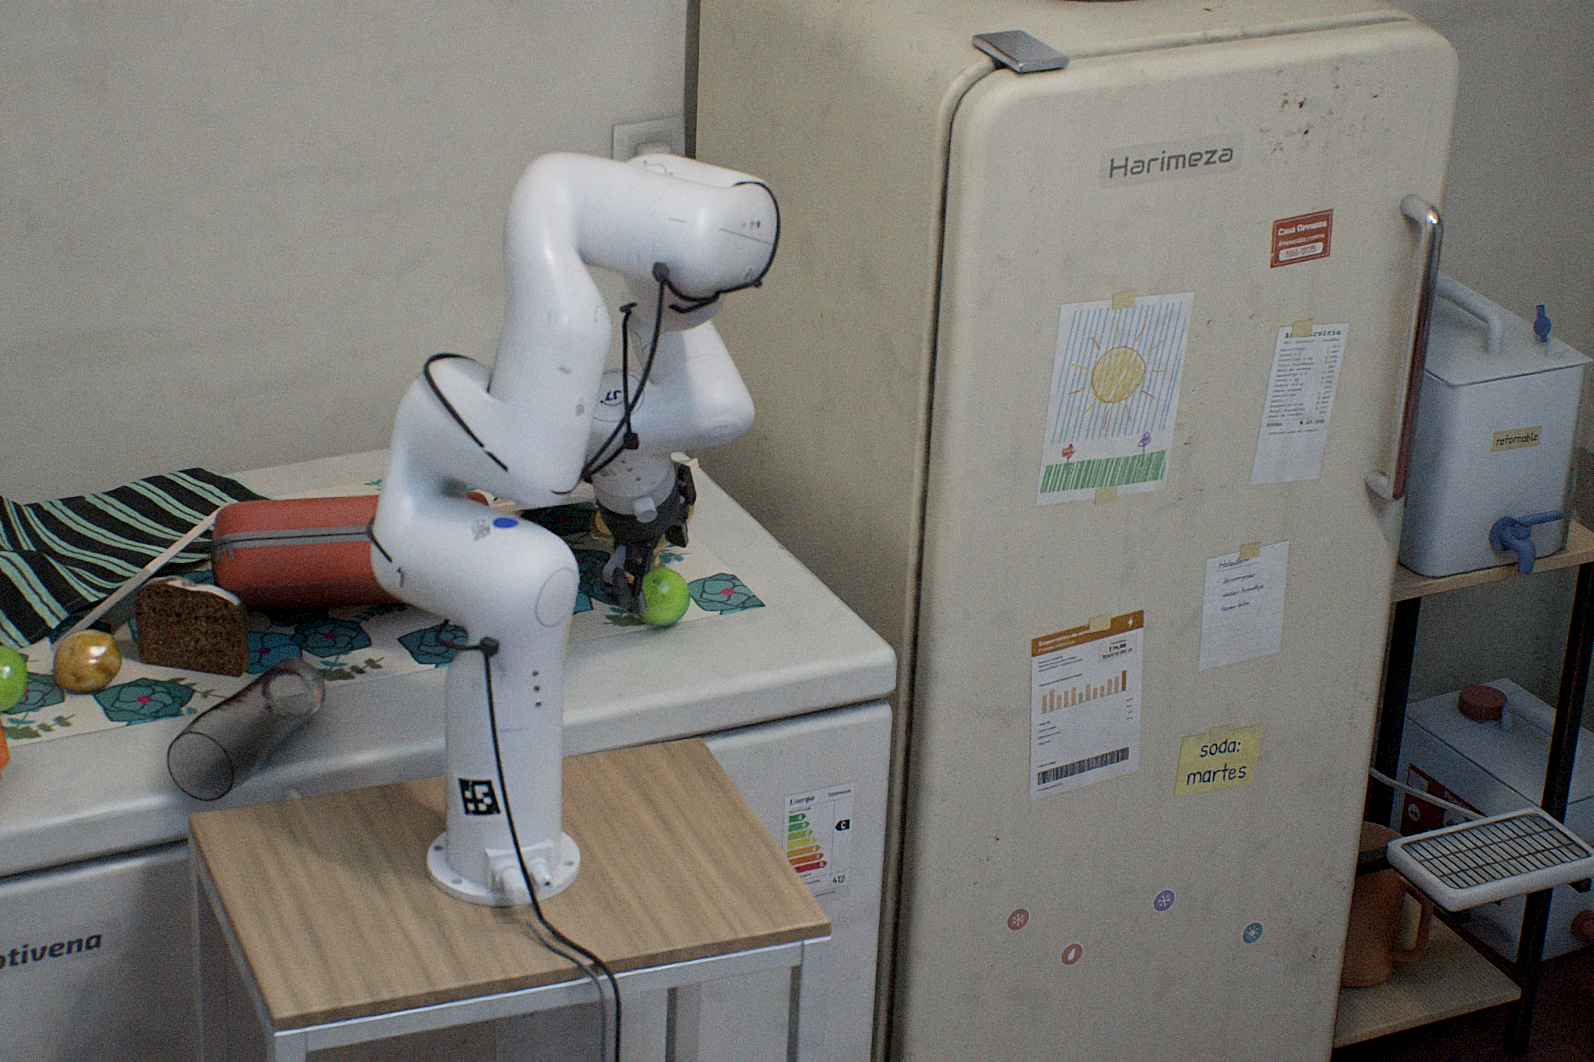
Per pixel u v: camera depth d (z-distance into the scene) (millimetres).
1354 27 3257
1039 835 3457
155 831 2914
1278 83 3201
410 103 3513
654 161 2741
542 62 3562
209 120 3420
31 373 3446
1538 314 3738
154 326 3486
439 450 2642
